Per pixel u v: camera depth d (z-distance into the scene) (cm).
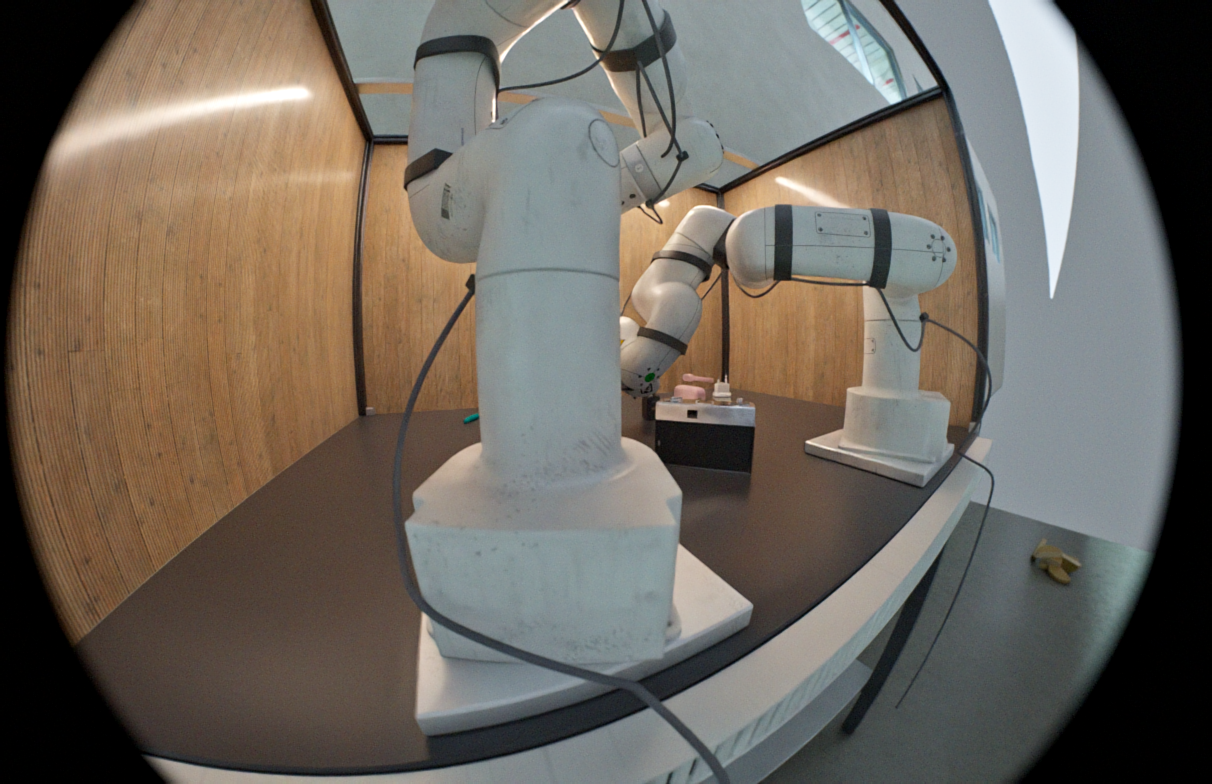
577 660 11.6
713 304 106.5
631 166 32.3
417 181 19.6
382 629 13.9
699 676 12.0
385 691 10.1
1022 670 37.4
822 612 14.7
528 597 11.1
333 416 53.3
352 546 21.1
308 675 9.6
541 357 14.1
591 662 11.7
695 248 43.2
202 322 20.0
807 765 44.1
